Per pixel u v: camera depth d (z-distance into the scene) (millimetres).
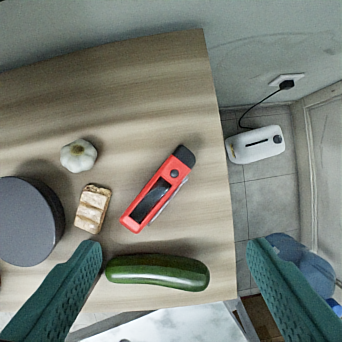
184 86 270
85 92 274
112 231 292
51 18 211
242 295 1080
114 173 284
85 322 1127
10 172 288
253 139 779
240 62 432
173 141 278
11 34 220
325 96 707
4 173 289
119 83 272
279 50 380
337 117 694
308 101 816
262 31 305
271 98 831
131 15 236
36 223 248
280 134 776
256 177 1014
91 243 115
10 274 306
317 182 879
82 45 282
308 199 936
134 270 254
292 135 988
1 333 55
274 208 1027
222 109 923
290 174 1008
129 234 291
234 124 993
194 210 286
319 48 376
